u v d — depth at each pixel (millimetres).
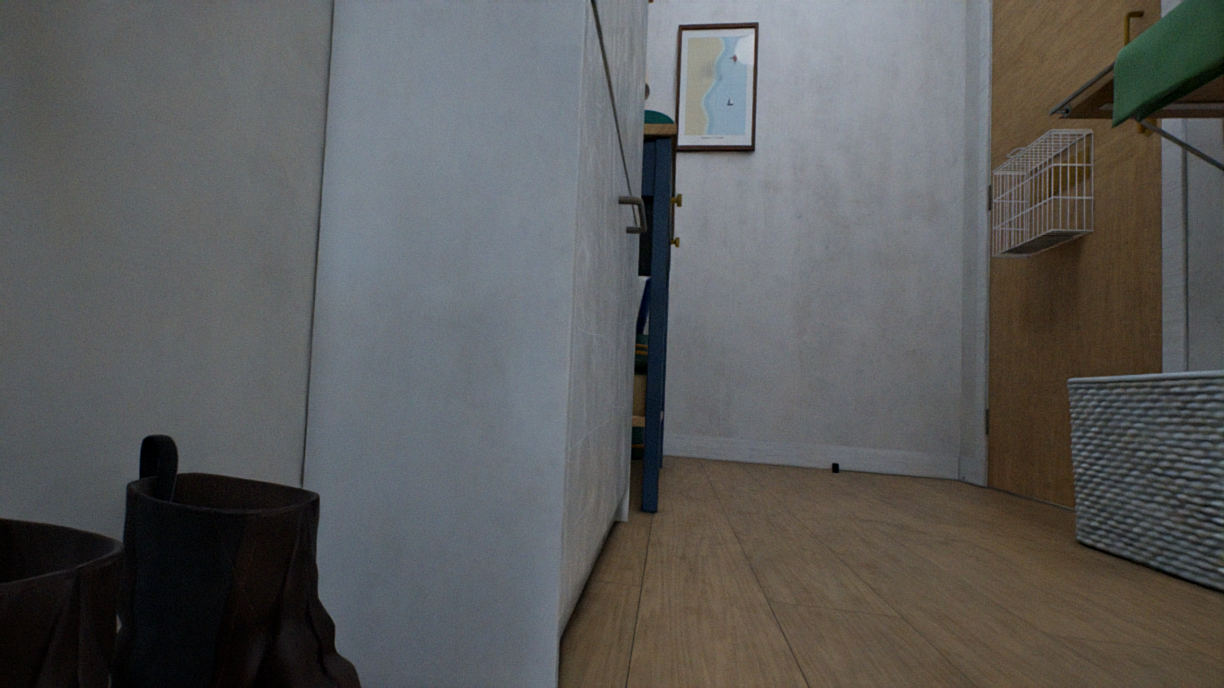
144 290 335
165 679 265
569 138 463
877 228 2633
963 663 625
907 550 1135
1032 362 2050
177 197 355
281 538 280
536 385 456
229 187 395
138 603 268
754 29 2751
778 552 1049
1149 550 1121
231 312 401
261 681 266
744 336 2697
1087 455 1286
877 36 2677
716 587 826
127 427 327
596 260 589
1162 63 1050
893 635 691
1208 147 1397
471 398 464
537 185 465
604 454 728
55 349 288
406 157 484
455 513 461
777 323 2678
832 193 2671
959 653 651
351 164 491
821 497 1749
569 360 455
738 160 2745
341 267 487
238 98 401
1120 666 646
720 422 2693
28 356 276
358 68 495
